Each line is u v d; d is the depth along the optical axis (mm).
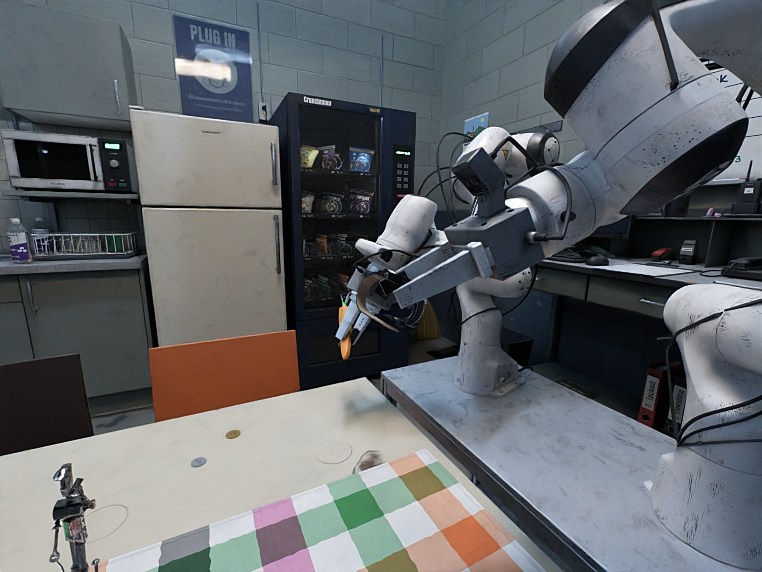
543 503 606
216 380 1041
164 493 547
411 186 2334
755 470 483
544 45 2205
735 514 499
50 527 485
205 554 449
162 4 2203
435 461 625
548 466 696
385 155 2213
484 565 440
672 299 589
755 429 475
